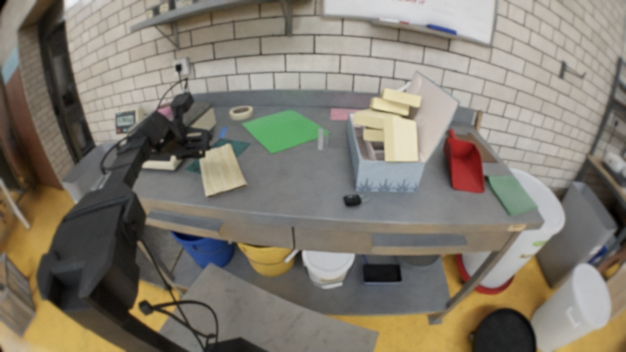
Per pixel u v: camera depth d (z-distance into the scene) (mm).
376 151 623
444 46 858
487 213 546
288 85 1054
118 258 110
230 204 566
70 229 112
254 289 541
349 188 624
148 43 898
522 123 1005
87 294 78
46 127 1409
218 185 605
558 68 746
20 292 532
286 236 659
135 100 1109
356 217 544
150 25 675
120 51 903
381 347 1010
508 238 617
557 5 529
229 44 934
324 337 451
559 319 667
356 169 609
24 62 768
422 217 542
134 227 143
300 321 481
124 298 117
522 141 1071
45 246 1132
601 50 531
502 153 1142
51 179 1736
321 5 802
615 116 663
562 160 1086
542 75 806
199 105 816
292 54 961
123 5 728
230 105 1098
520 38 731
